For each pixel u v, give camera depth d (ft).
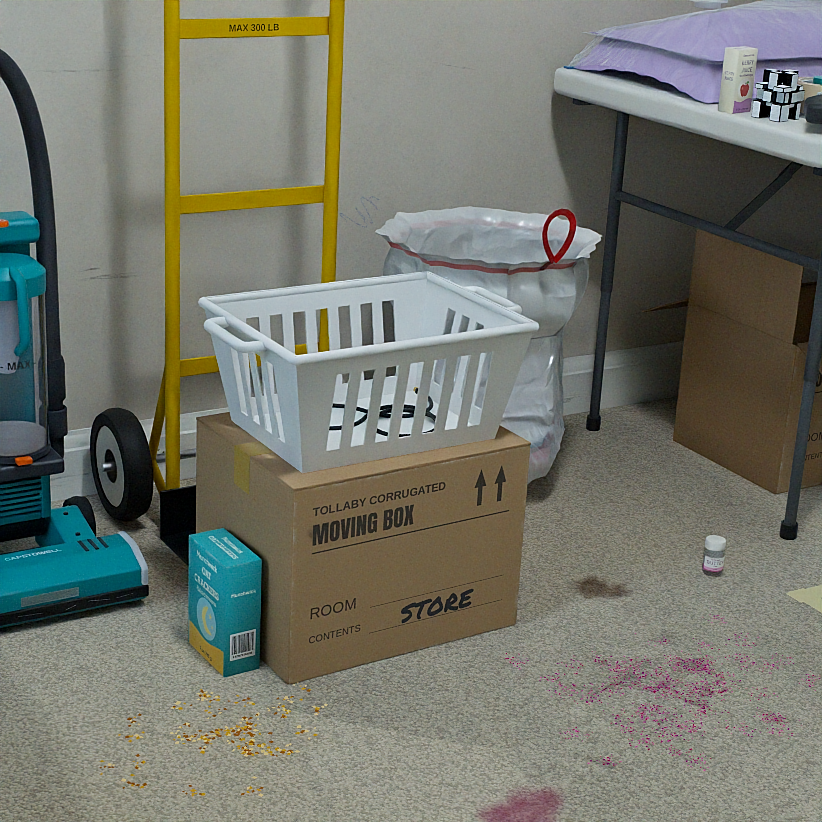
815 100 8.680
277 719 7.510
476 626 8.344
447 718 7.592
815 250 12.279
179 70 8.432
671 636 8.464
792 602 8.905
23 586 8.117
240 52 9.399
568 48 10.545
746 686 8.015
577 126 10.784
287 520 7.544
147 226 9.457
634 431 11.255
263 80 9.529
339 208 10.068
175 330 8.888
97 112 9.082
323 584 7.718
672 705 7.808
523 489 8.214
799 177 11.951
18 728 7.333
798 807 7.055
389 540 7.850
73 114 9.016
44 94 8.898
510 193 10.686
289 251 9.988
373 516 7.749
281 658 7.816
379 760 7.232
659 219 11.404
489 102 10.373
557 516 9.831
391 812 6.865
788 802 7.087
